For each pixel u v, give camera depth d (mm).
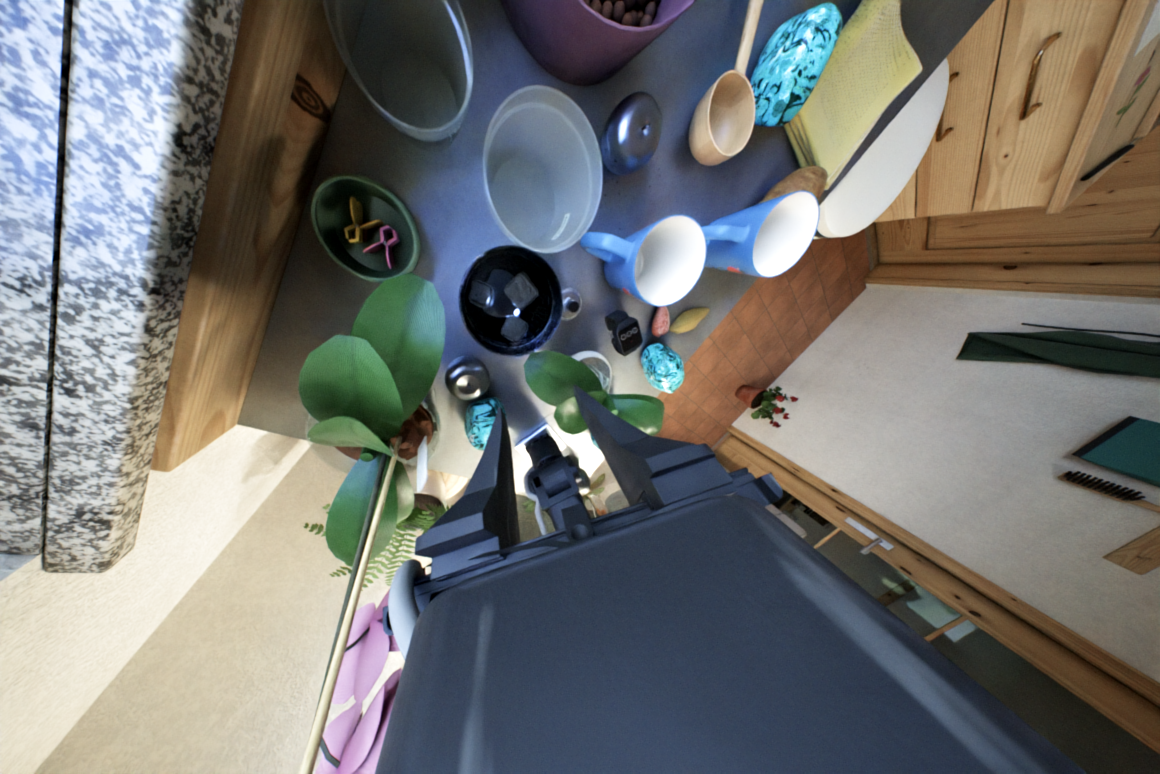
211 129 129
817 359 1964
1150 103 620
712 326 473
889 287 1788
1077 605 1003
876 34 297
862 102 334
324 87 194
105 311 137
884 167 605
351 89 212
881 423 1584
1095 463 1041
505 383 395
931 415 1450
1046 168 701
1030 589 1079
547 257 324
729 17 265
